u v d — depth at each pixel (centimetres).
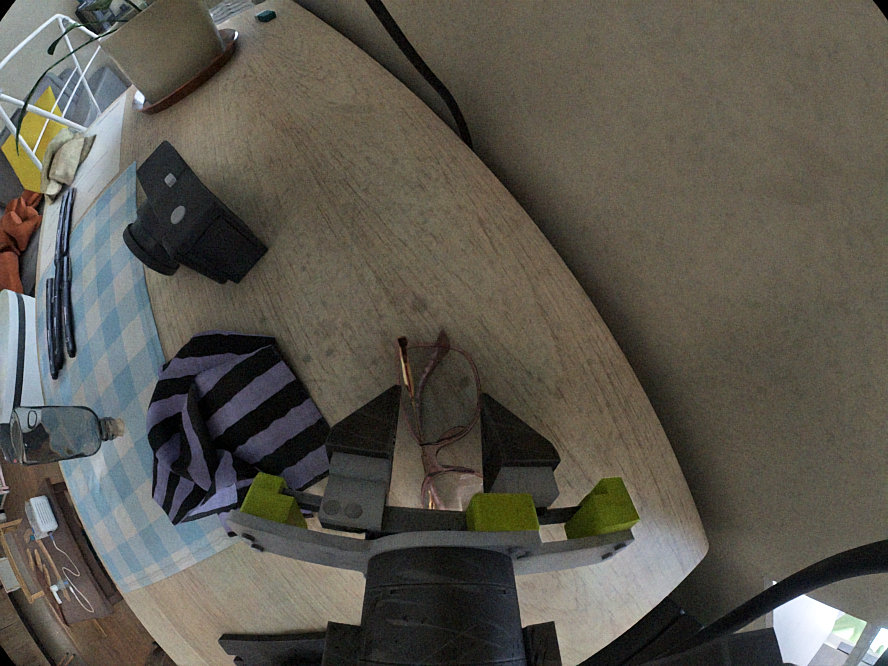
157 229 12.5
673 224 11.5
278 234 18.2
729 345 11.5
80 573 29.4
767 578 10.6
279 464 15.5
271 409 15.8
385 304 17.8
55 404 14.0
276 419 15.7
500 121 17.9
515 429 13.2
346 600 14.5
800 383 7.6
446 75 18.7
